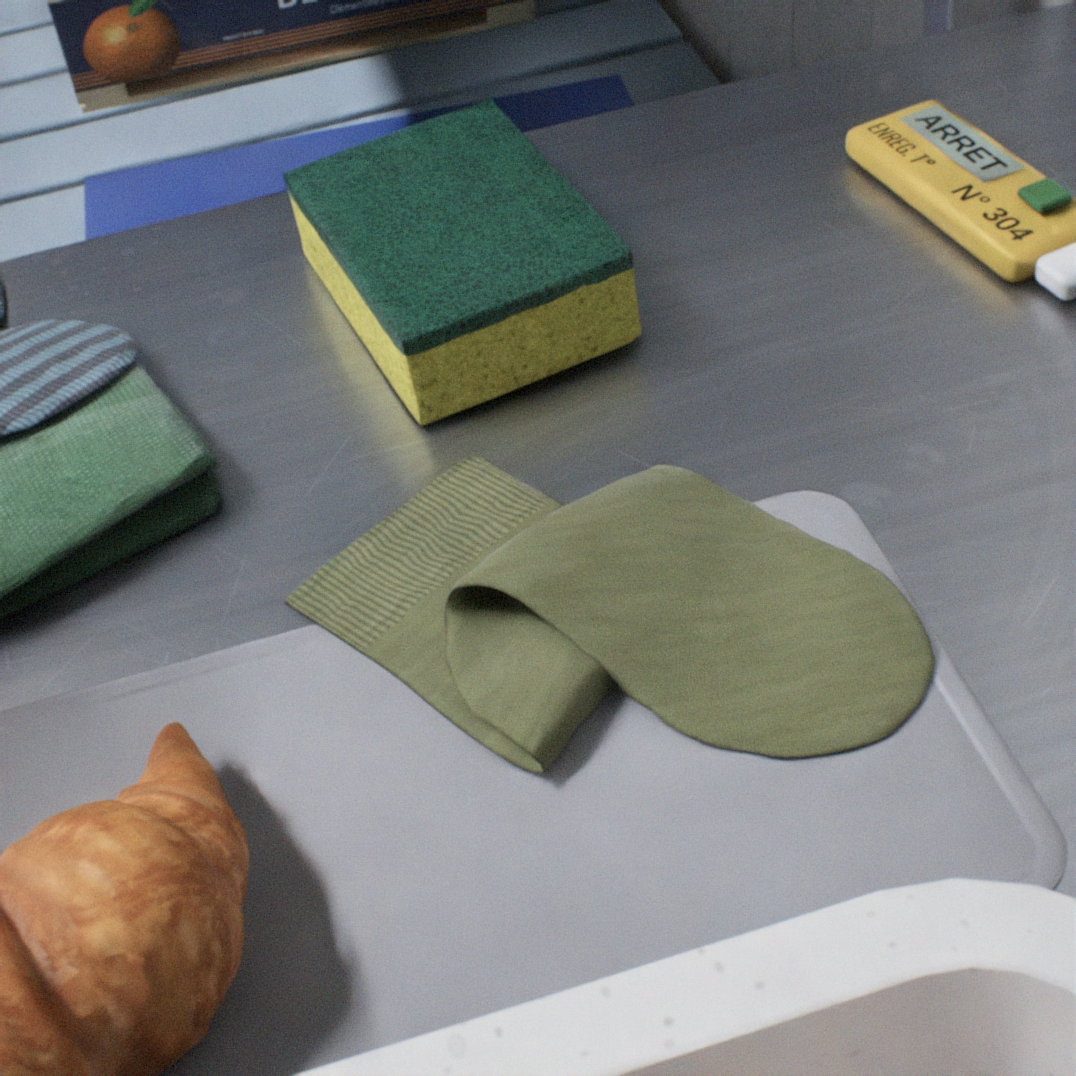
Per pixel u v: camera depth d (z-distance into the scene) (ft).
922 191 1.705
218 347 1.684
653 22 3.666
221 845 1.150
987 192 1.685
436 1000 1.142
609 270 1.540
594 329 1.573
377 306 1.535
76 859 1.060
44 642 1.419
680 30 3.818
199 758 1.229
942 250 1.685
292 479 1.534
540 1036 0.794
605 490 1.425
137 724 1.340
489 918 1.184
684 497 1.419
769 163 1.822
